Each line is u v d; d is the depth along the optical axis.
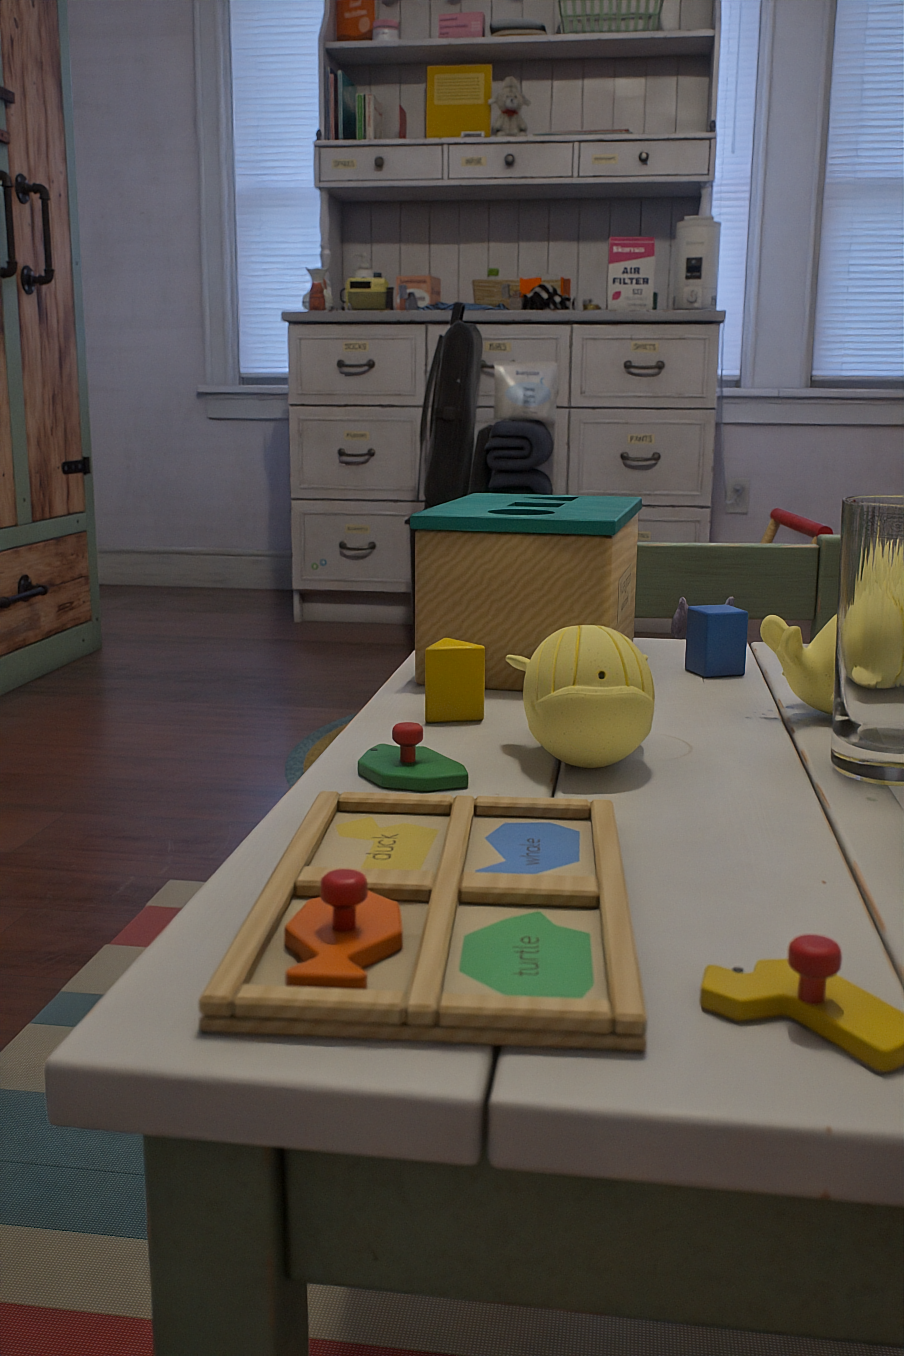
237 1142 0.361
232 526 4.434
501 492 3.261
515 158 3.642
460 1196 0.387
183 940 0.445
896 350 4.005
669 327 3.441
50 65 2.976
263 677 3.057
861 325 4.007
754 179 3.944
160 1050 0.370
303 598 3.816
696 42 3.642
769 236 3.956
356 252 4.050
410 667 0.896
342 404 3.617
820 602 1.319
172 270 4.271
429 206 3.989
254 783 2.222
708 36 3.581
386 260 4.042
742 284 4.033
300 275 4.224
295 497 3.696
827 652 0.742
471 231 3.984
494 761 0.666
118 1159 1.121
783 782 0.634
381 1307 0.942
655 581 1.325
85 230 4.285
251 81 4.118
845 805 0.598
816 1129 0.334
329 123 3.777
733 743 0.705
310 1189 0.394
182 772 2.283
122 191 4.239
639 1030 0.369
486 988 0.399
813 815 0.584
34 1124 1.174
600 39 3.620
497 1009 0.372
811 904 0.481
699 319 3.410
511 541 0.803
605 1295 0.387
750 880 0.504
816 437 4.083
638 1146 0.341
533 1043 0.372
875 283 3.974
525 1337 0.913
